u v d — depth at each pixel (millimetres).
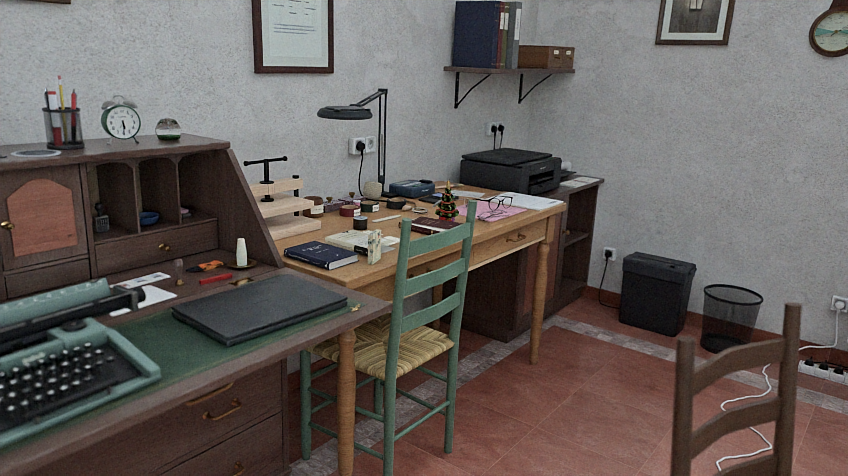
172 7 1955
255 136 2284
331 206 2477
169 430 1639
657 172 3450
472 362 2969
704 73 3220
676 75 3300
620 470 2240
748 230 3238
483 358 3012
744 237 3255
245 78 2206
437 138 3150
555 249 3316
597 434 2445
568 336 3289
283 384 1928
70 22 1742
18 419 1032
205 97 2099
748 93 3121
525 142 3866
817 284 3104
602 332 3354
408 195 2757
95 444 1489
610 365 2997
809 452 2402
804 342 3176
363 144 2657
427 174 3142
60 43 1732
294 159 2448
